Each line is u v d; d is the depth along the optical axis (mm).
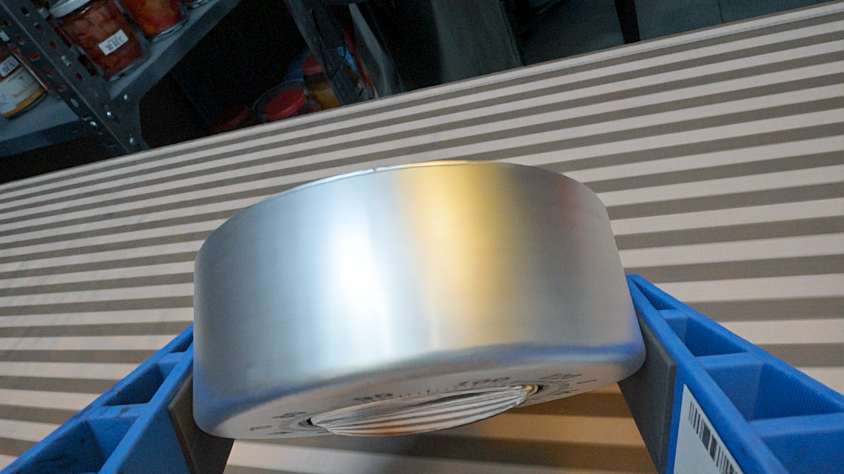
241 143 331
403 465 148
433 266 64
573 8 2000
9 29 734
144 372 89
